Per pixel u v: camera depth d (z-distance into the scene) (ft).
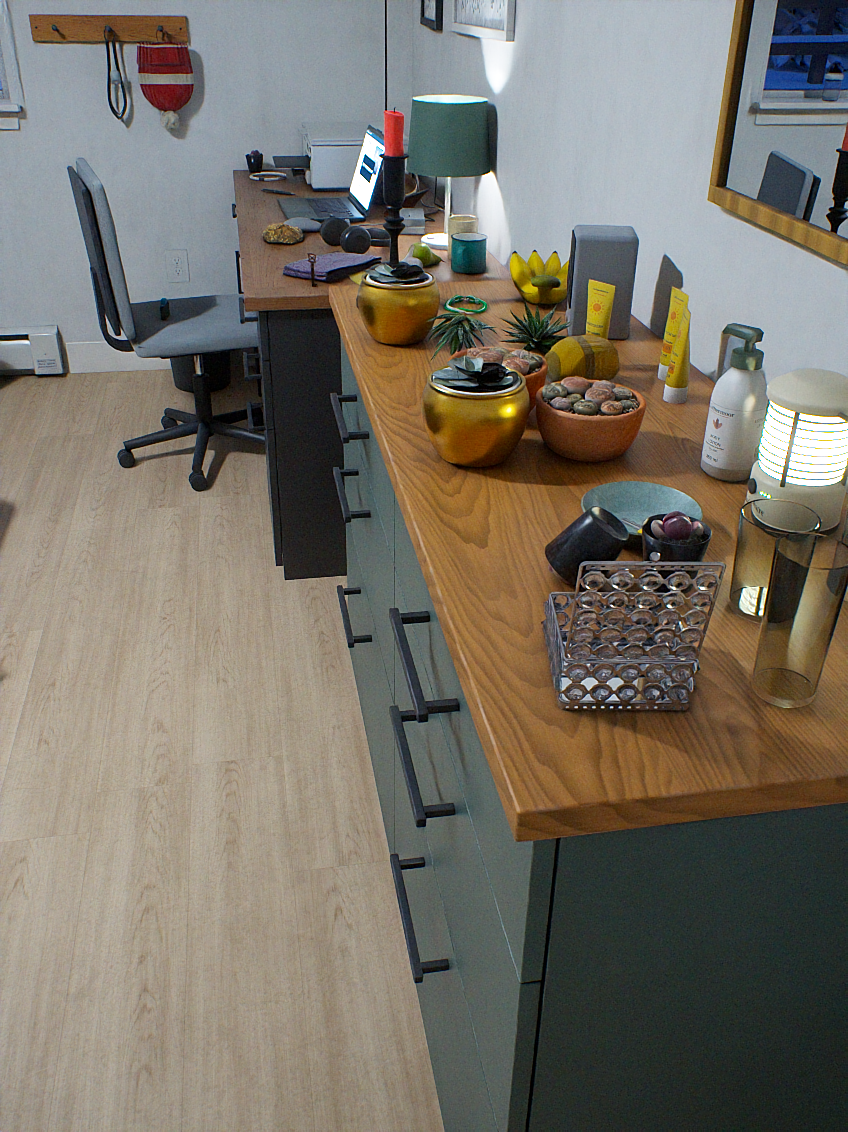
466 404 3.742
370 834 6.233
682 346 4.429
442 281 8.021
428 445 4.121
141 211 12.433
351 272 8.144
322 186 11.145
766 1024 2.980
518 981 2.719
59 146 11.928
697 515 3.435
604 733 2.572
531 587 3.179
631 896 2.596
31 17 11.198
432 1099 4.773
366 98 12.256
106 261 9.169
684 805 2.408
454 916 3.676
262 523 9.711
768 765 2.477
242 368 13.472
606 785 2.407
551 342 5.077
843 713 2.658
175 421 11.527
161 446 11.235
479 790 3.045
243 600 8.521
